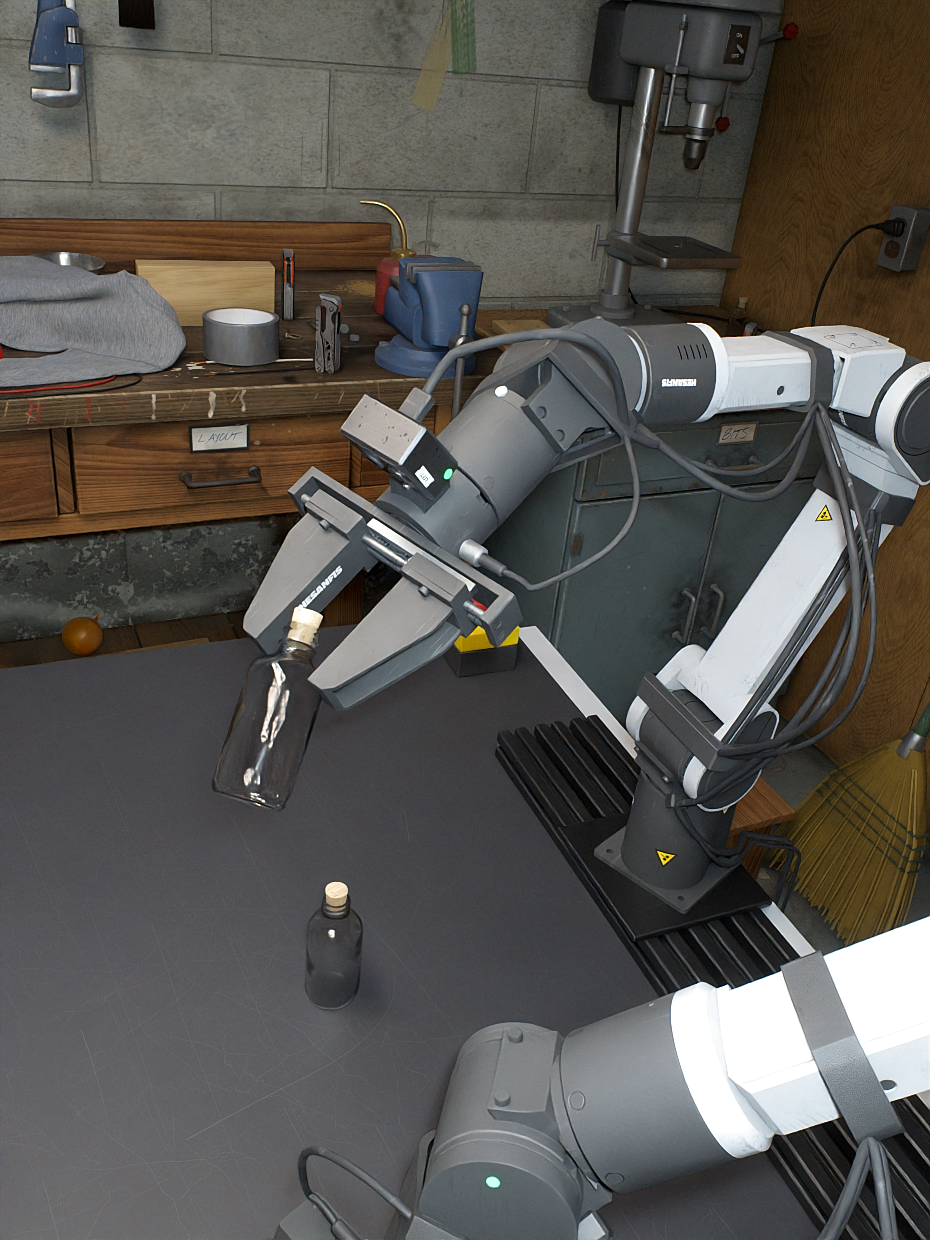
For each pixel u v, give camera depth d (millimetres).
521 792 1002
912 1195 670
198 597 2278
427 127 1989
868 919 1828
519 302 2247
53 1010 755
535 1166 377
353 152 1956
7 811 920
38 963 788
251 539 2263
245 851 907
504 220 2142
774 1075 358
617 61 1942
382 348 1591
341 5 1828
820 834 1925
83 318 1475
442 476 531
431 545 556
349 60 1876
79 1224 631
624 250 1926
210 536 2220
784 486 629
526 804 993
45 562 2100
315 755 1025
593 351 532
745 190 2328
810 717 653
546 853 940
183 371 1466
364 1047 753
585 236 2233
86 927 821
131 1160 667
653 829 839
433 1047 759
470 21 1925
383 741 1054
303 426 1536
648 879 860
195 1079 719
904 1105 724
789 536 787
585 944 854
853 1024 352
